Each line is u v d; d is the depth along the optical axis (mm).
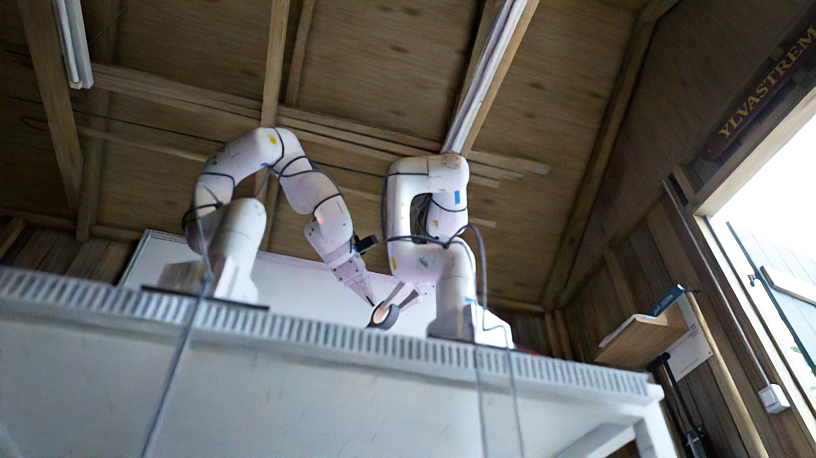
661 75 2673
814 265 2312
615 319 2607
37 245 2513
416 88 2748
